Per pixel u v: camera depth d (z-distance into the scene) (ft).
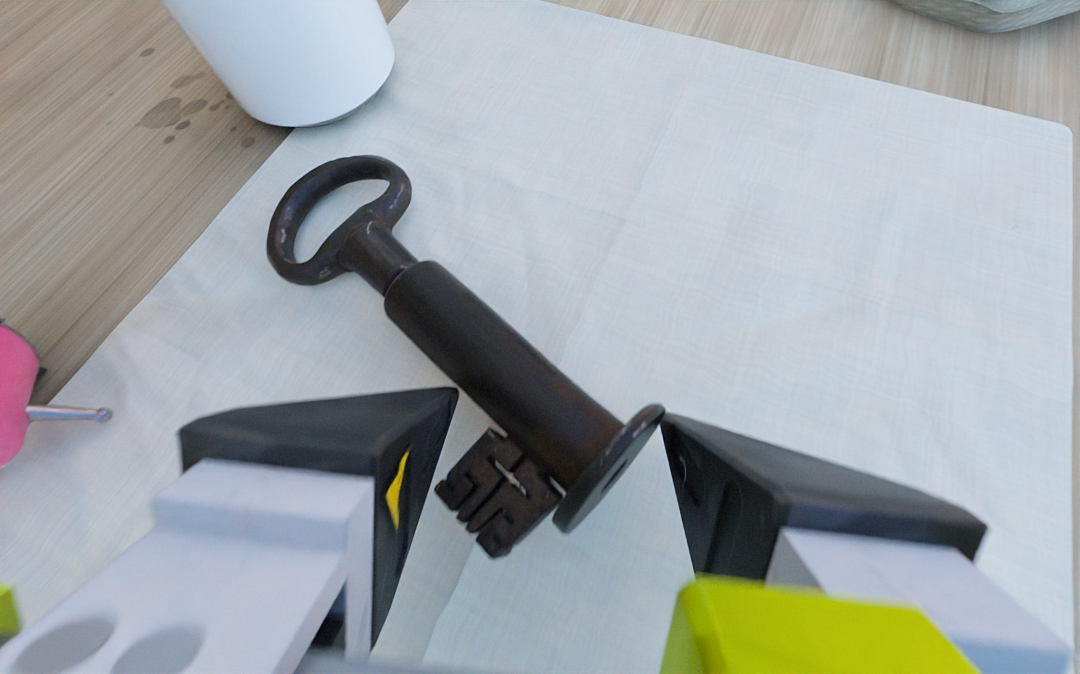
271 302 0.496
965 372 0.435
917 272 0.480
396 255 0.444
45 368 0.474
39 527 0.410
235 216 0.545
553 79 0.620
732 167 0.546
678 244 0.504
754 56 0.622
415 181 0.557
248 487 0.181
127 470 0.429
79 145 0.608
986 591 0.170
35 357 0.412
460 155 0.571
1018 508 0.386
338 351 0.470
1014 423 0.414
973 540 0.191
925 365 0.439
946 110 0.569
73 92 0.652
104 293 0.513
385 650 0.363
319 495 0.181
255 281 0.507
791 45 0.632
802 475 0.223
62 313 0.504
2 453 0.383
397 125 0.594
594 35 0.653
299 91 0.524
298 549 0.170
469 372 0.372
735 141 0.563
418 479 0.274
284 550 0.169
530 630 0.365
